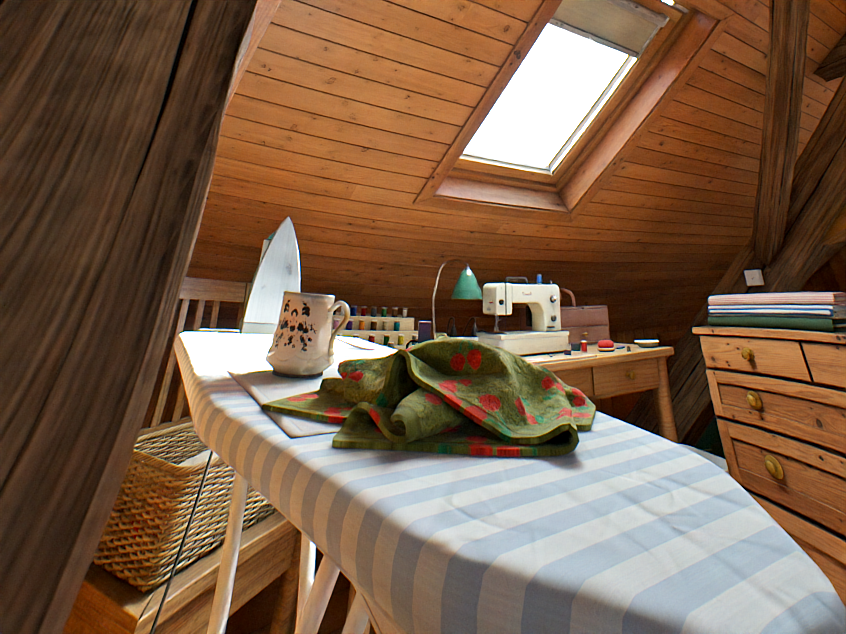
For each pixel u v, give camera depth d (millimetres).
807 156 2176
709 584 177
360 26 1407
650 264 2766
